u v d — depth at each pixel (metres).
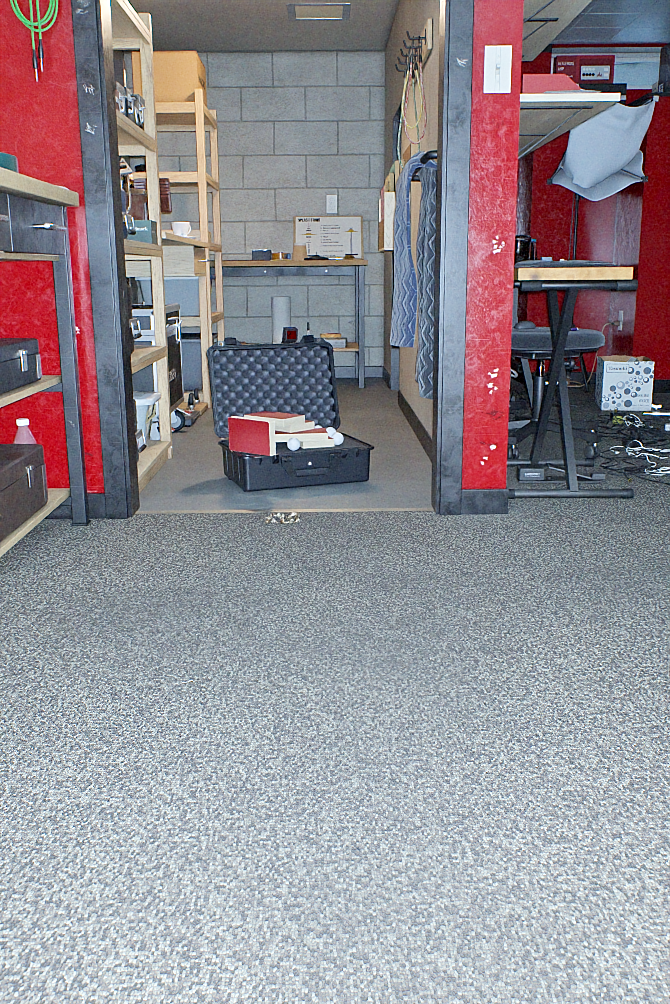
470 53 2.440
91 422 2.677
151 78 3.286
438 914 1.038
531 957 0.971
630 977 0.943
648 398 4.713
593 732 1.444
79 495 2.641
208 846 1.165
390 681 1.630
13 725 1.482
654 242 5.231
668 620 1.902
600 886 1.082
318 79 5.920
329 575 2.204
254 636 1.837
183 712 1.521
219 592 2.093
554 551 2.377
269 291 6.230
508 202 2.545
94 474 2.714
